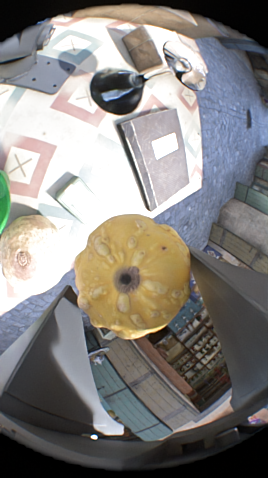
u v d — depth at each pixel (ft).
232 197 9.541
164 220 5.716
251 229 7.180
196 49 0.287
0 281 0.731
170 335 11.280
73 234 0.937
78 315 0.241
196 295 8.753
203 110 3.809
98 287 0.172
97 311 0.177
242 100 4.613
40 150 0.564
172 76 0.613
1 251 0.493
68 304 0.227
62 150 0.632
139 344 7.113
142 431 2.099
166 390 3.980
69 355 0.165
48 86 0.352
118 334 0.174
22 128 0.440
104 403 4.070
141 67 0.465
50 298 4.330
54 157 0.629
